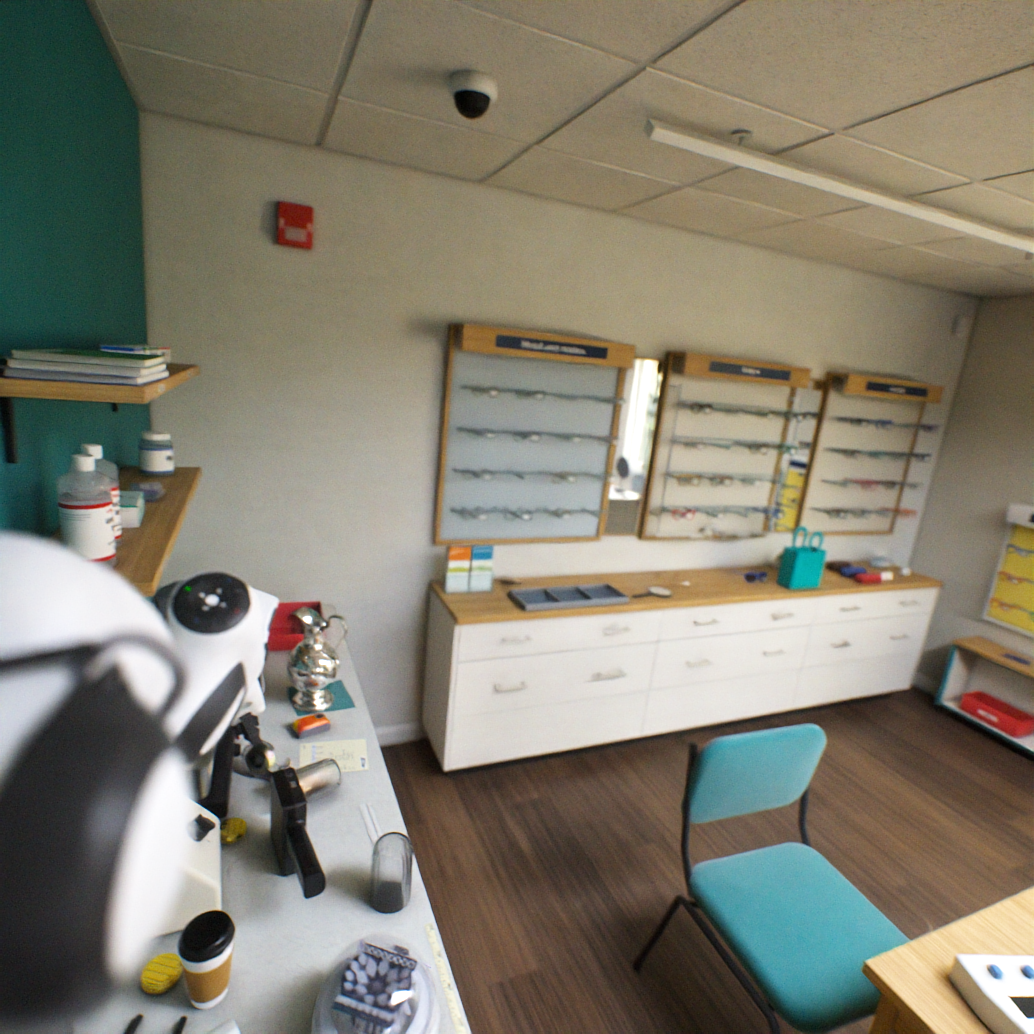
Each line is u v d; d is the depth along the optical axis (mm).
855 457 3453
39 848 168
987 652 3322
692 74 1344
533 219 2426
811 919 1530
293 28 1310
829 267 3056
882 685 3530
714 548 3256
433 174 2240
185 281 2034
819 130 1561
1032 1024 957
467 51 1341
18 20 898
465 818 2389
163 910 205
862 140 1606
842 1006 1332
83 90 1258
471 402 2505
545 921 1972
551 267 2507
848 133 1573
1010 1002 994
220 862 983
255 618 580
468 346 2333
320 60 1445
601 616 2601
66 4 1131
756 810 1772
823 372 3225
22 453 934
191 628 533
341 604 2546
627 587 2846
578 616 2555
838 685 3368
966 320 3482
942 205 2031
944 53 1162
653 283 2704
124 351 1112
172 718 523
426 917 923
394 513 2530
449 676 2418
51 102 1059
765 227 2552
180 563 2263
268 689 1494
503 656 2465
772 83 1347
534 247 2457
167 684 371
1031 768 3108
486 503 2651
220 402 2172
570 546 2903
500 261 2420
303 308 2195
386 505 2508
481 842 2276
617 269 2620
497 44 1300
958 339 3560
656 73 1356
